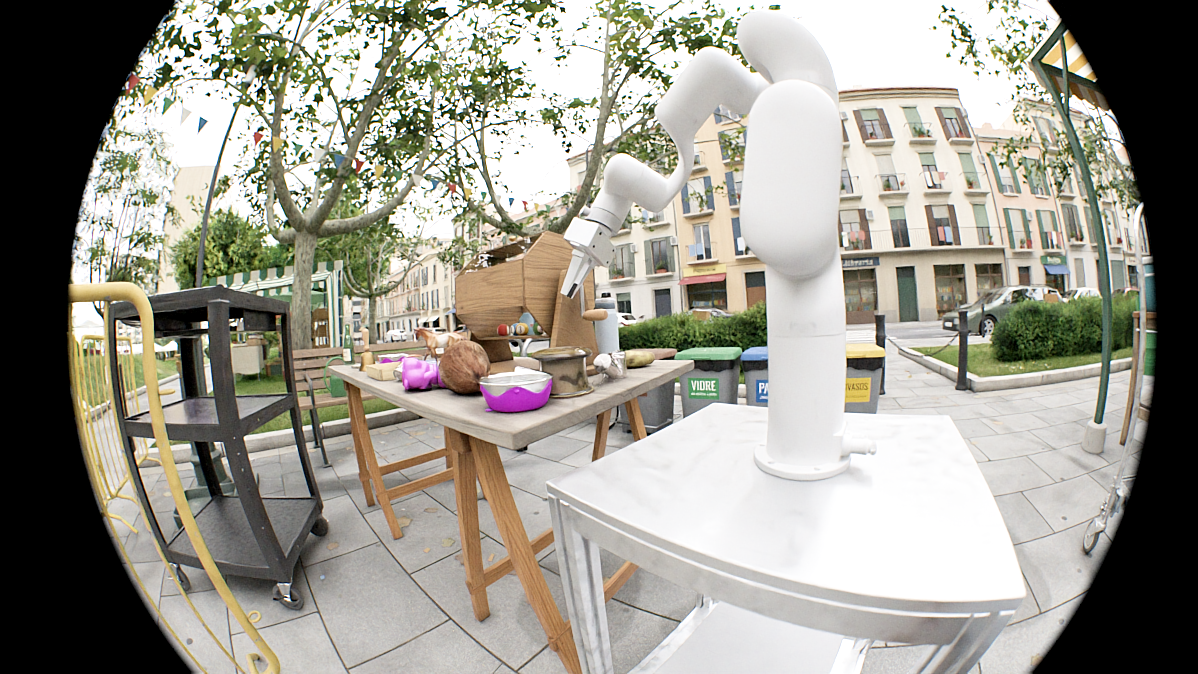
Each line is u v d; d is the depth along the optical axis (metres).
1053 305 1.559
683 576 0.224
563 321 0.780
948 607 0.075
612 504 0.297
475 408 0.512
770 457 0.341
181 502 0.156
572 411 0.493
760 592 0.176
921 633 0.082
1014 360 1.978
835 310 0.295
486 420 0.442
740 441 0.429
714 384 2.112
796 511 0.238
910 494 0.201
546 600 0.520
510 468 1.897
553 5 4.282
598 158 5.898
